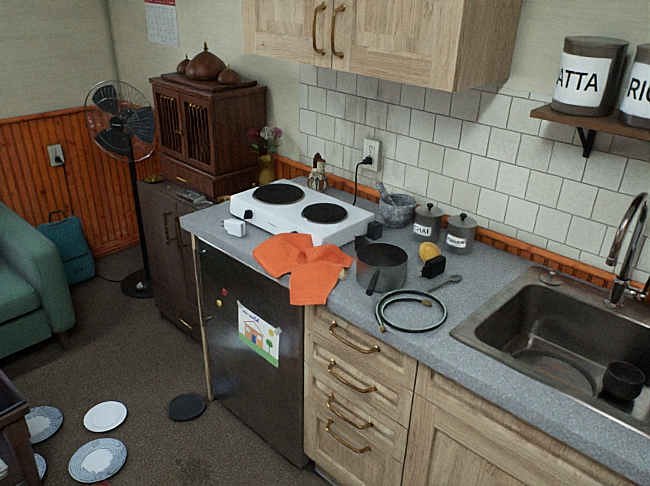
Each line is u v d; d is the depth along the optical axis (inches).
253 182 95.71
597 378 58.50
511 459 50.62
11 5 105.11
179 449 84.68
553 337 63.27
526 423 48.38
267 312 71.60
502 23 56.54
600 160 58.07
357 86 77.61
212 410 92.10
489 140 66.22
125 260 136.33
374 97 76.16
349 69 62.00
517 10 57.94
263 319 72.89
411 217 73.94
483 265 66.25
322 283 61.26
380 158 79.08
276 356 73.64
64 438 86.05
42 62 112.61
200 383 97.84
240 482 79.64
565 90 51.83
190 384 97.55
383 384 60.00
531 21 58.24
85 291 123.45
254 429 85.84
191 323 103.55
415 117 72.54
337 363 64.65
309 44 64.91
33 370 99.81
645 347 56.43
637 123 48.45
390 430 62.25
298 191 77.06
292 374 72.44
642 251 58.20
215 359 87.17
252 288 72.20
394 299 58.36
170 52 107.36
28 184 118.95
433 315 56.64
